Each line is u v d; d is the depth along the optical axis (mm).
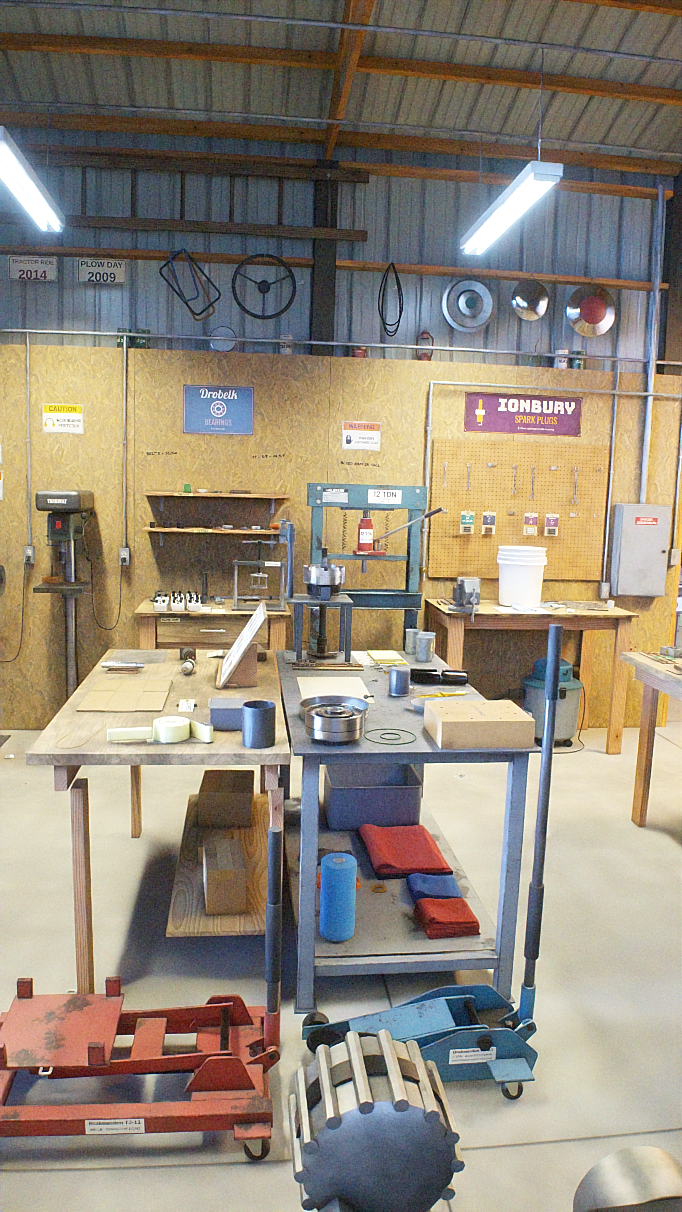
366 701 2810
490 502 5452
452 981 2742
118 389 5114
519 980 2753
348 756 2461
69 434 5120
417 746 2497
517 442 5416
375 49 4500
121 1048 2351
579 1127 2087
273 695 3051
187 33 4372
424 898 2868
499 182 5274
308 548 5386
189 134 5028
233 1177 1904
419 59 4570
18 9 4178
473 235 4523
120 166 4921
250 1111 1961
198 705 2883
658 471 5573
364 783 3870
